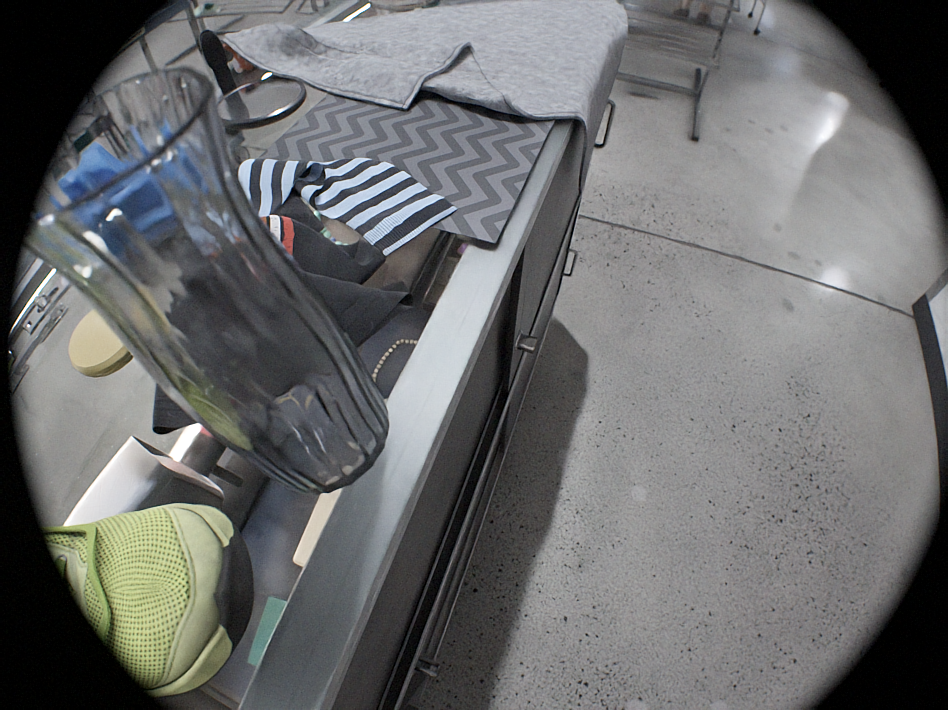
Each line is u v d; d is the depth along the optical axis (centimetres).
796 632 98.0
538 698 92.5
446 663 96.5
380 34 56.7
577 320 150.0
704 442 126.6
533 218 39.0
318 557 22.7
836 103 253.0
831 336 148.0
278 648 20.2
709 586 105.3
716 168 200.2
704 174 197.0
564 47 54.1
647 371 139.4
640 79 233.5
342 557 22.8
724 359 142.2
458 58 50.7
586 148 56.5
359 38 56.1
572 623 101.4
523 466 122.5
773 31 323.1
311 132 43.1
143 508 32.6
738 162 204.0
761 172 200.4
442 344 30.1
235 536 20.2
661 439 127.1
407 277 57.9
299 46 49.3
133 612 15.6
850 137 228.3
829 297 158.0
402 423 27.0
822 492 117.7
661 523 114.2
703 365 140.8
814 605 101.2
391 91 45.7
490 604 103.7
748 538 111.5
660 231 174.7
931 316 142.6
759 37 308.7
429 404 27.7
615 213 180.0
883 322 152.1
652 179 193.3
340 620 21.1
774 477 120.6
